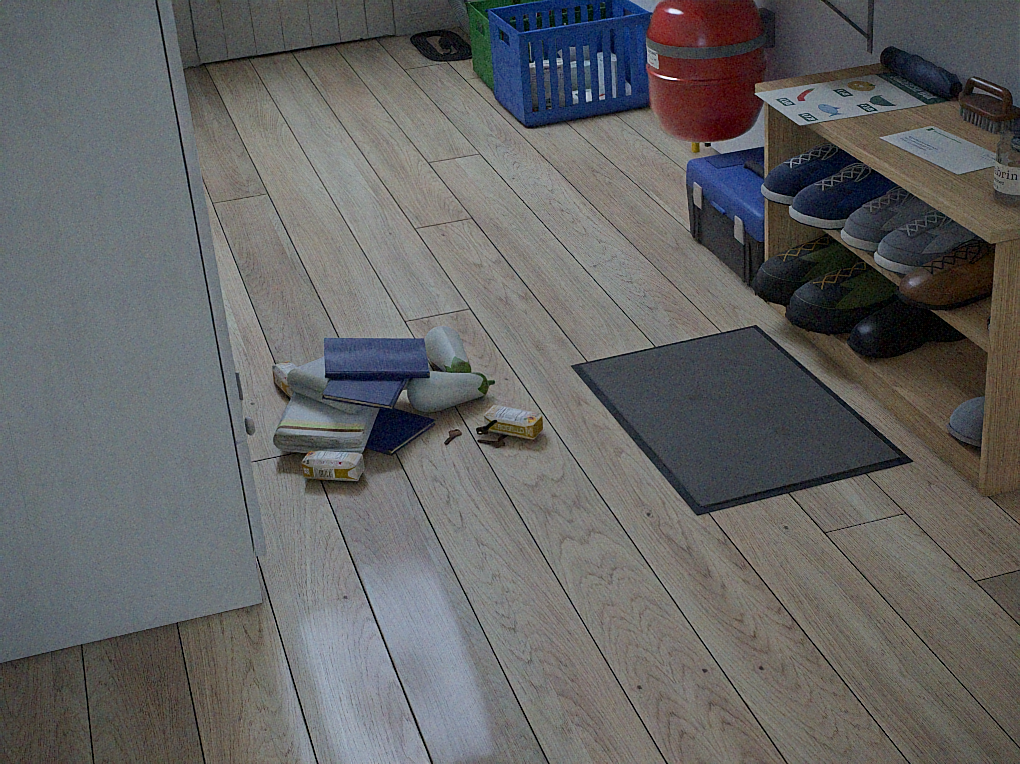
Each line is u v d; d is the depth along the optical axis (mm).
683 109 3613
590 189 3972
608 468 2766
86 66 2056
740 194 3374
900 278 2747
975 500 2590
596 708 2197
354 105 4733
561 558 2530
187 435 2321
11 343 2184
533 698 2226
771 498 2641
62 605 2380
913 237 2727
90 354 2224
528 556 2542
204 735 2208
